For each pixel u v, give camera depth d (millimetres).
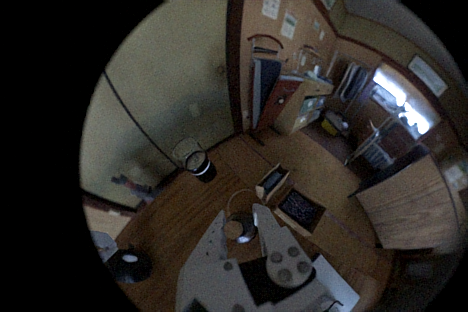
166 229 91
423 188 289
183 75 310
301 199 731
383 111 1217
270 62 564
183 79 330
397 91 806
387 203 586
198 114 613
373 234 796
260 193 689
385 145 785
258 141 1165
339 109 1871
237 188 176
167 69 199
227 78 584
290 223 609
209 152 959
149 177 452
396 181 496
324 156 1312
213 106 682
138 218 68
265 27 356
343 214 897
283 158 1132
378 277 457
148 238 63
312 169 1138
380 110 1252
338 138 1702
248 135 1220
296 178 1025
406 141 569
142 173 375
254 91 719
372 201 733
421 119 680
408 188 404
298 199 725
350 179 1194
